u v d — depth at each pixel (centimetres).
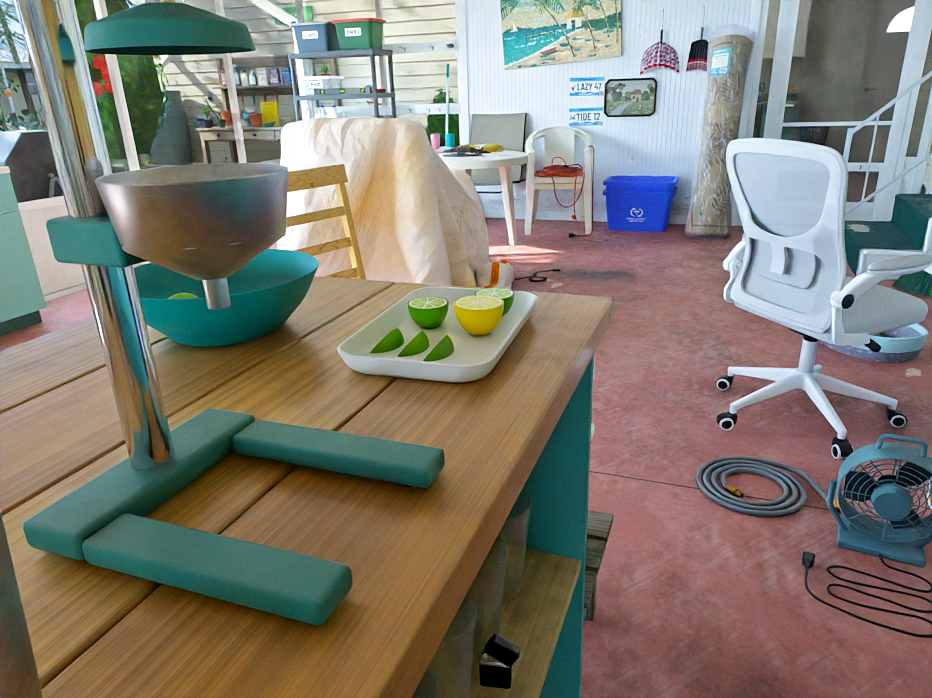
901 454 171.9
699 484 211.6
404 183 323.9
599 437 244.8
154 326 75.7
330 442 51.7
